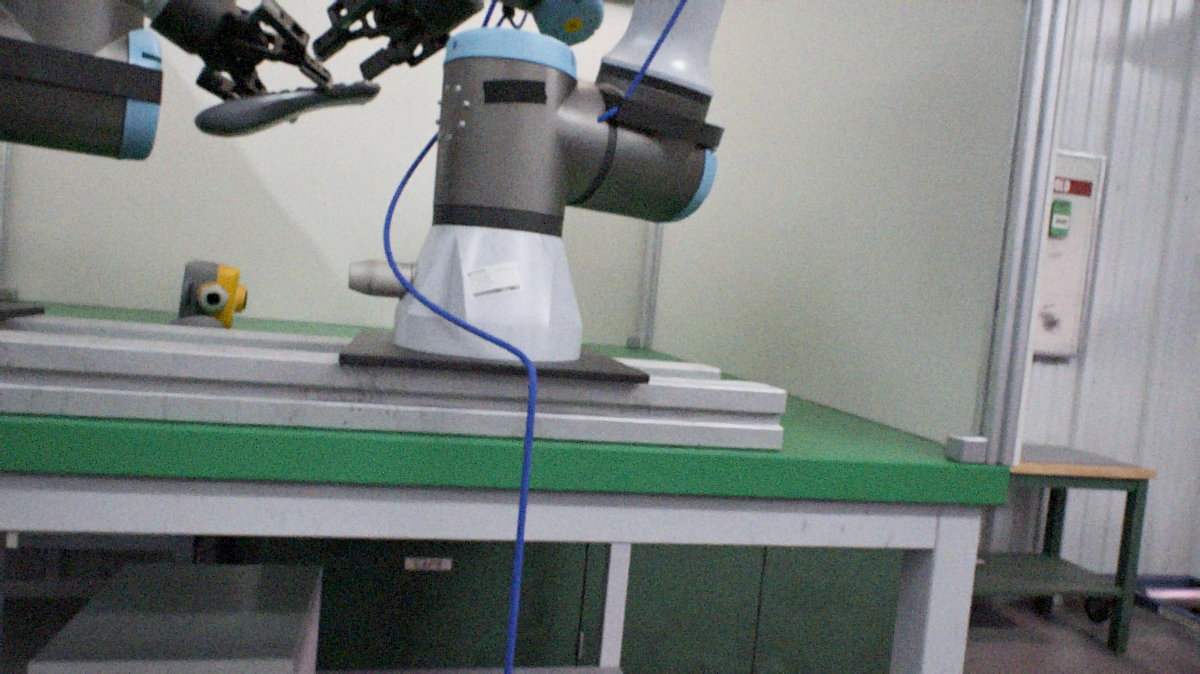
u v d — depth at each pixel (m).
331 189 1.242
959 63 0.622
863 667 1.681
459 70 0.497
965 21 0.618
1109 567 2.574
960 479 0.528
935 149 0.642
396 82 1.251
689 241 1.204
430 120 1.266
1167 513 2.607
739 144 1.043
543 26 0.684
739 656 1.620
